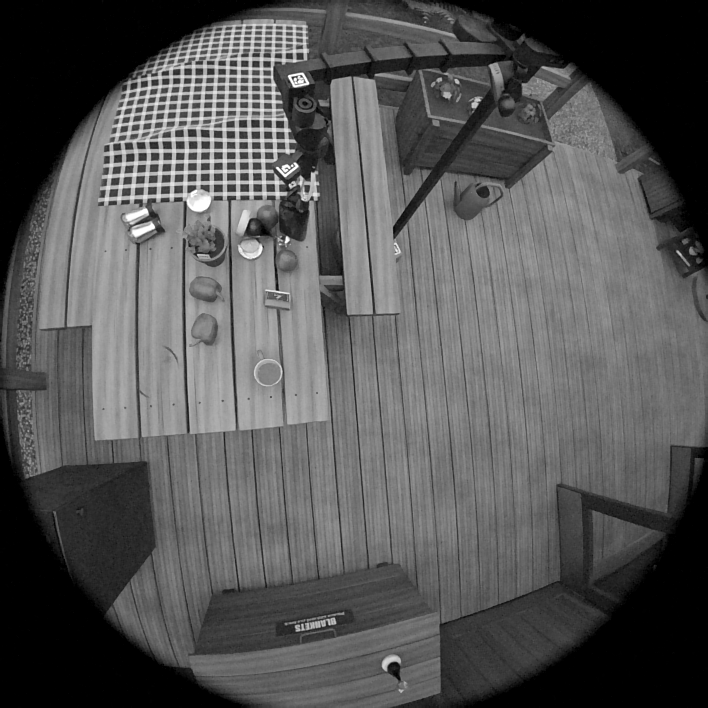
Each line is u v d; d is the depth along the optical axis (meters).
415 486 1.838
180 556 1.509
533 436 2.063
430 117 1.586
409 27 1.386
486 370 2.023
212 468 1.595
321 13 1.273
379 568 1.672
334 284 1.420
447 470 1.894
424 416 1.893
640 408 2.350
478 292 2.066
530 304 2.159
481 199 1.904
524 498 2.004
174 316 0.943
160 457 1.540
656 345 2.476
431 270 2.001
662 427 2.412
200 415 0.934
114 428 0.871
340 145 1.452
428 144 1.742
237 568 1.568
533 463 2.044
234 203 1.018
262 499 1.637
